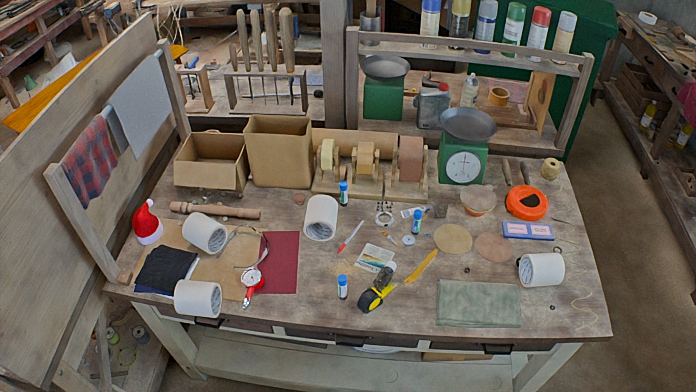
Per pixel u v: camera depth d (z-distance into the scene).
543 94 1.601
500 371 1.620
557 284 1.163
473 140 1.343
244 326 1.295
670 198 2.311
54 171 0.895
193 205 1.419
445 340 1.122
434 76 2.009
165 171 1.591
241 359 1.686
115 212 1.332
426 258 1.286
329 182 1.497
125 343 1.706
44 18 4.325
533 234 1.326
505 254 1.289
